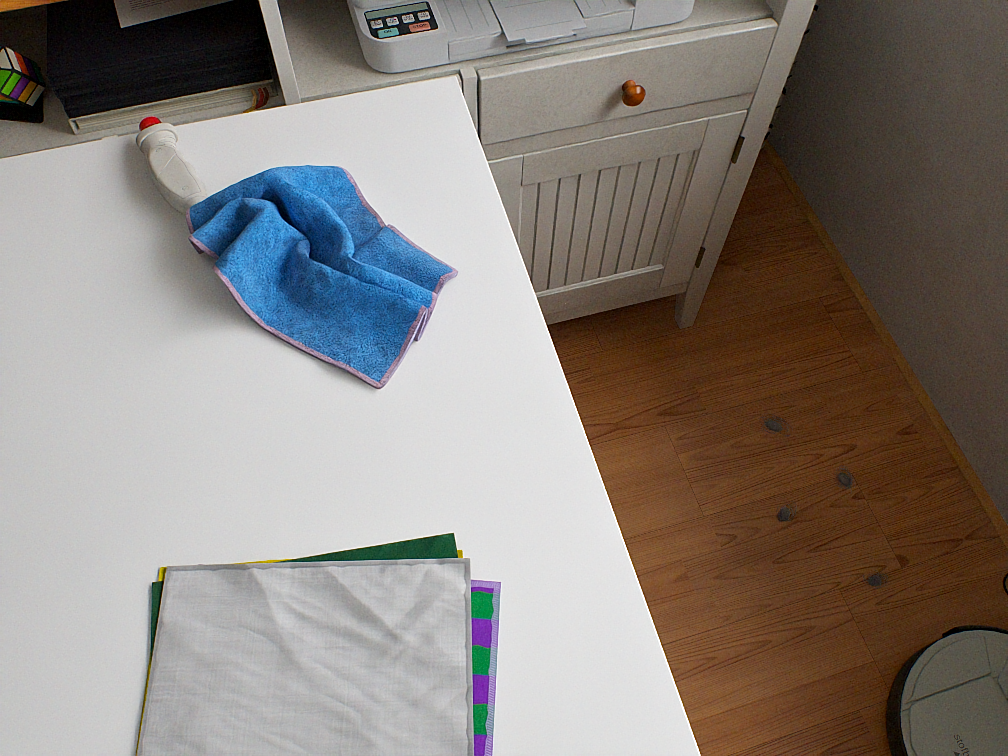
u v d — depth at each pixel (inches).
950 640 52.04
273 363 26.74
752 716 52.57
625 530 58.69
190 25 36.47
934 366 62.85
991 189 53.11
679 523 59.02
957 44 52.82
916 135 58.63
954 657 51.22
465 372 26.70
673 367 65.49
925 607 56.24
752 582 56.96
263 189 27.80
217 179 30.66
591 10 39.81
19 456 24.94
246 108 38.28
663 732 21.39
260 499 24.41
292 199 27.70
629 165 48.91
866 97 62.89
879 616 55.90
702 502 59.85
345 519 24.15
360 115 32.45
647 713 21.62
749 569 57.41
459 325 27.60
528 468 25.06
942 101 55.37
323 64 39.86
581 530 24.11
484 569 23.48
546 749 21.14
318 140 31.73
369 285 26.83
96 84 35.69
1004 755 48.37
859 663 54.32
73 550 23.51
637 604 23.06
